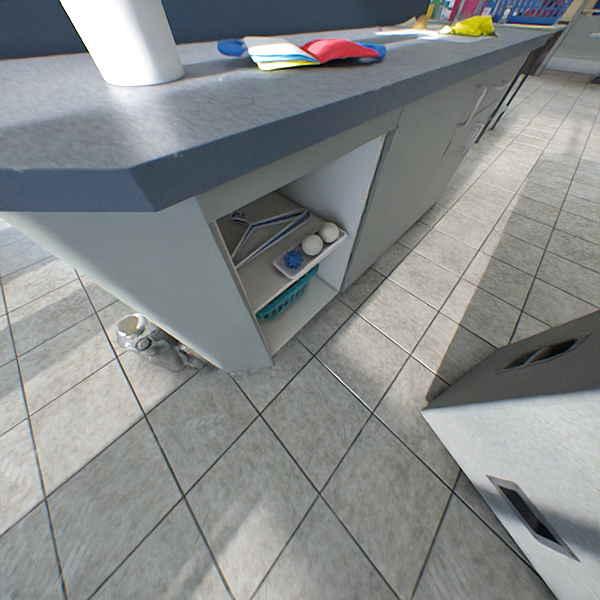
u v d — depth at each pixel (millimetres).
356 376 904
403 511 668
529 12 1849
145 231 263
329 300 1030
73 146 172
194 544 623
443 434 730
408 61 428
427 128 607
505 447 519
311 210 827
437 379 901
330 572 595
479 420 560
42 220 234
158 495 683
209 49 493
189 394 856
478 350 978
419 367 930
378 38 672
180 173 179
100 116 215
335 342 993
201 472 717
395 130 478
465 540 633
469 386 717
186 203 239
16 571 590
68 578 584
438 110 588
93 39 253
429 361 946
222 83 303
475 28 742
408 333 1024
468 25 751
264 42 384
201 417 810
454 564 606
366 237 801
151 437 772
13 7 366
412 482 708
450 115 683
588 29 3957
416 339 1006
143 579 584
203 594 571
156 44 272
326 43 418
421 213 1384
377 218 762
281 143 235
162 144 177
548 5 1836
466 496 689
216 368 917
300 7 679
